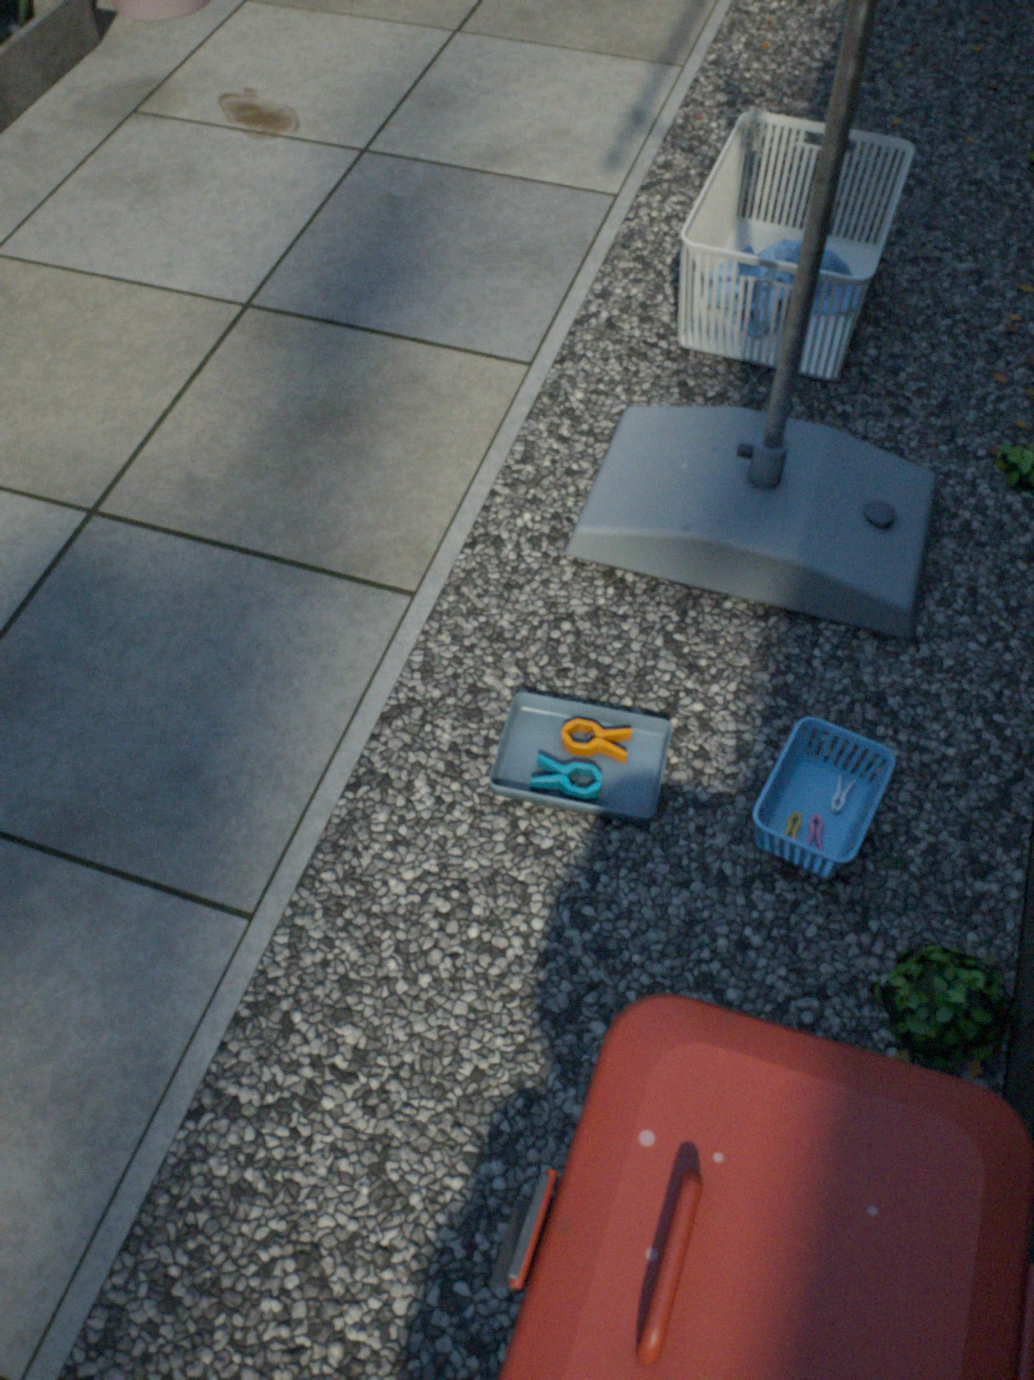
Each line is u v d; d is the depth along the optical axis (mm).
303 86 2920
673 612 1947
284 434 2194
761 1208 884
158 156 2745
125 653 1903
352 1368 1321
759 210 2597
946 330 2360
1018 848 1692
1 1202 1423
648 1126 920
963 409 2225
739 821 1722
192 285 2457
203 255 2517
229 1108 1491
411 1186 1435
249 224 2581
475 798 1748
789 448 1980
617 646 1907
